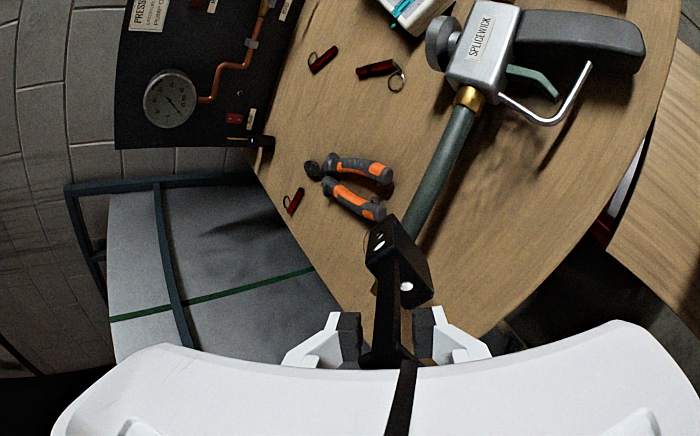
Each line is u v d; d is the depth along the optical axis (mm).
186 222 685
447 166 184
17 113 231
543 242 181
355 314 112
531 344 833
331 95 361
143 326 408
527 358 54
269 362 498
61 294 622
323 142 385
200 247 646
